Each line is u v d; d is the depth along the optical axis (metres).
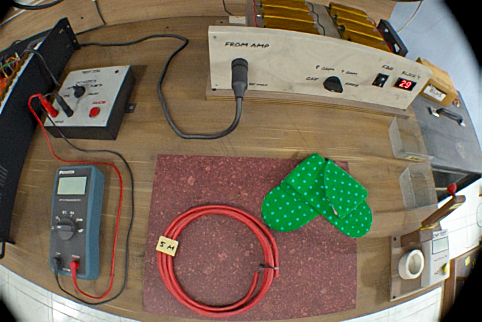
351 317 0.306
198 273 0.346
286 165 0.425
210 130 0.454
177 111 0.473
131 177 0.409
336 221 0.379
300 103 0.478
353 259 0.351
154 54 0.550
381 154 0.439
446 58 0.594
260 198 0.399
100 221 0.376
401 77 0.385
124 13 0.588
